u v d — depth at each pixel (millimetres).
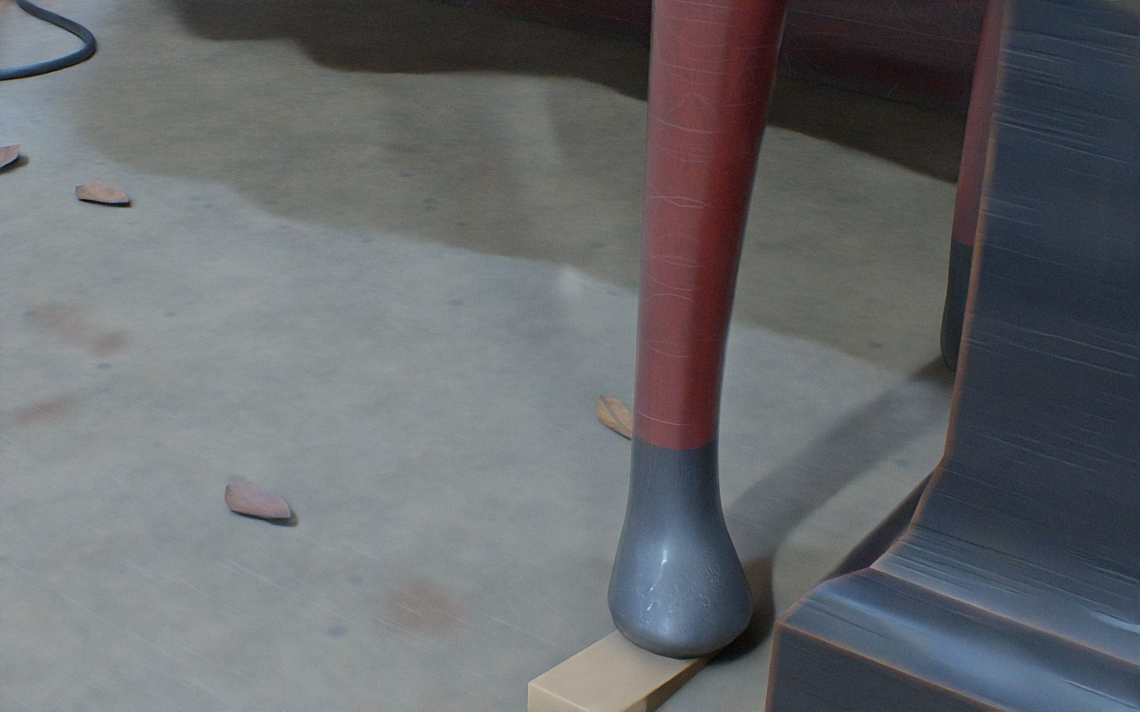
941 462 287
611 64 932
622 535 424
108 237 670
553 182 747
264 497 481
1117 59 244
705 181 370
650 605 410
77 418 527
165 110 830
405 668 413
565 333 600
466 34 983
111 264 644
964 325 276
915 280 657
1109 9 242
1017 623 279
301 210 705
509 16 1023
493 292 631
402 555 461
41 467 497
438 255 663
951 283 569
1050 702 270
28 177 734
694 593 410
